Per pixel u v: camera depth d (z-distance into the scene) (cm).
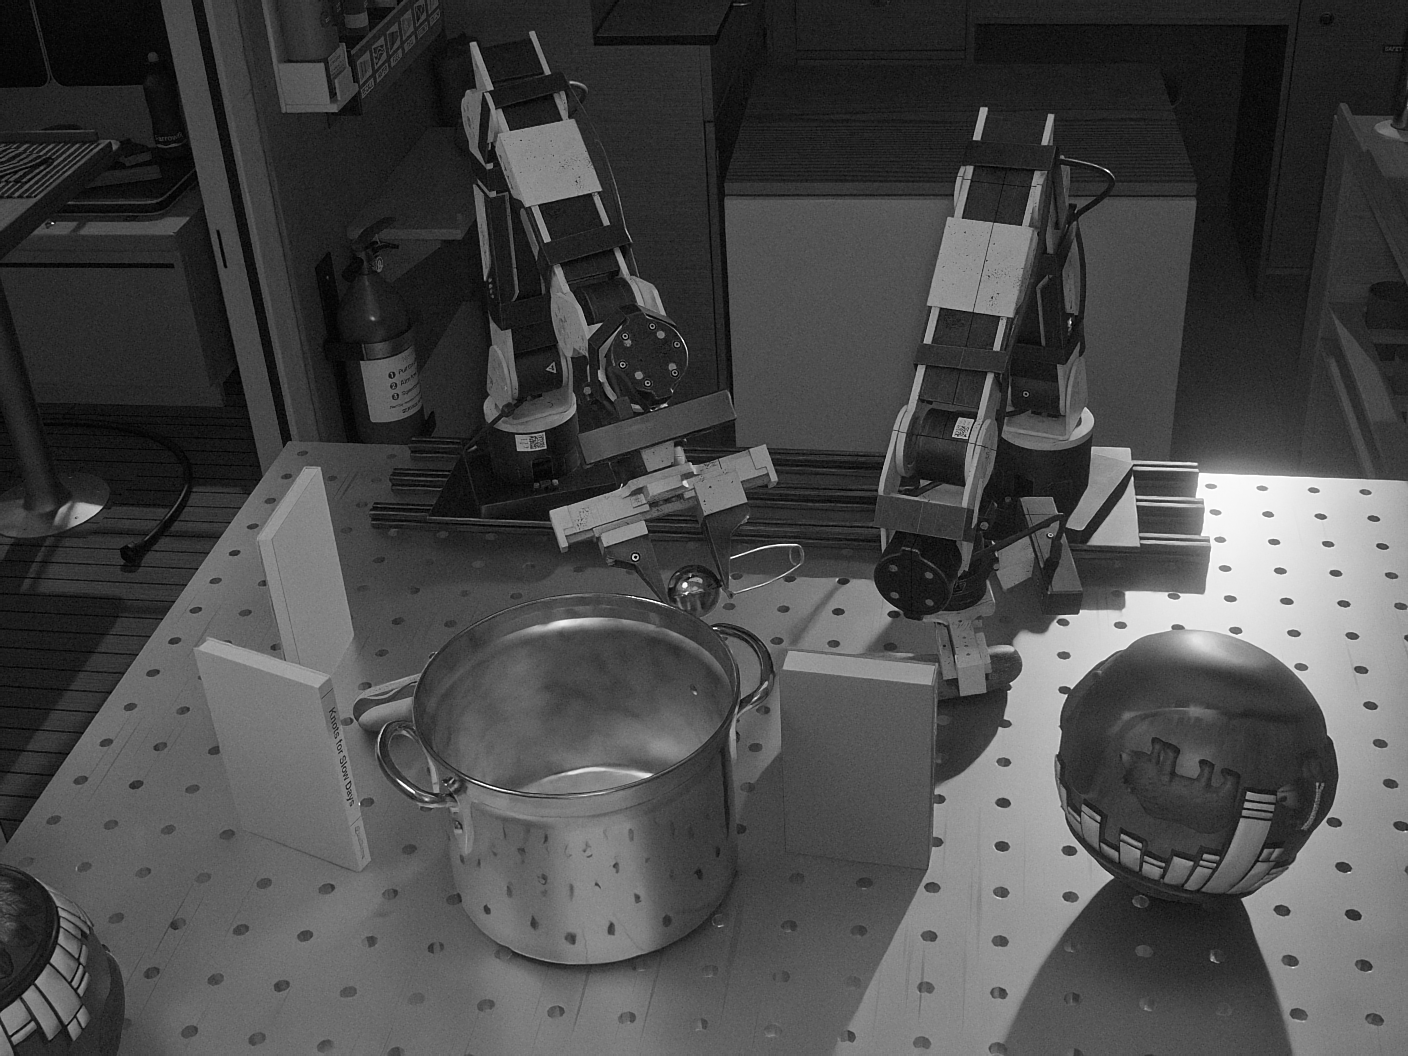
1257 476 175.8
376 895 131.3
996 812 135.6
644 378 133.4
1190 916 125.1
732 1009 120.1
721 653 127.2
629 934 121.9
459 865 124.7
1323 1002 117.5
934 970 122.1
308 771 129.5
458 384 335.6
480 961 125.0
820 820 130.4
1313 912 124.7
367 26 262.5
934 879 129.8
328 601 153.4
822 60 394.2
